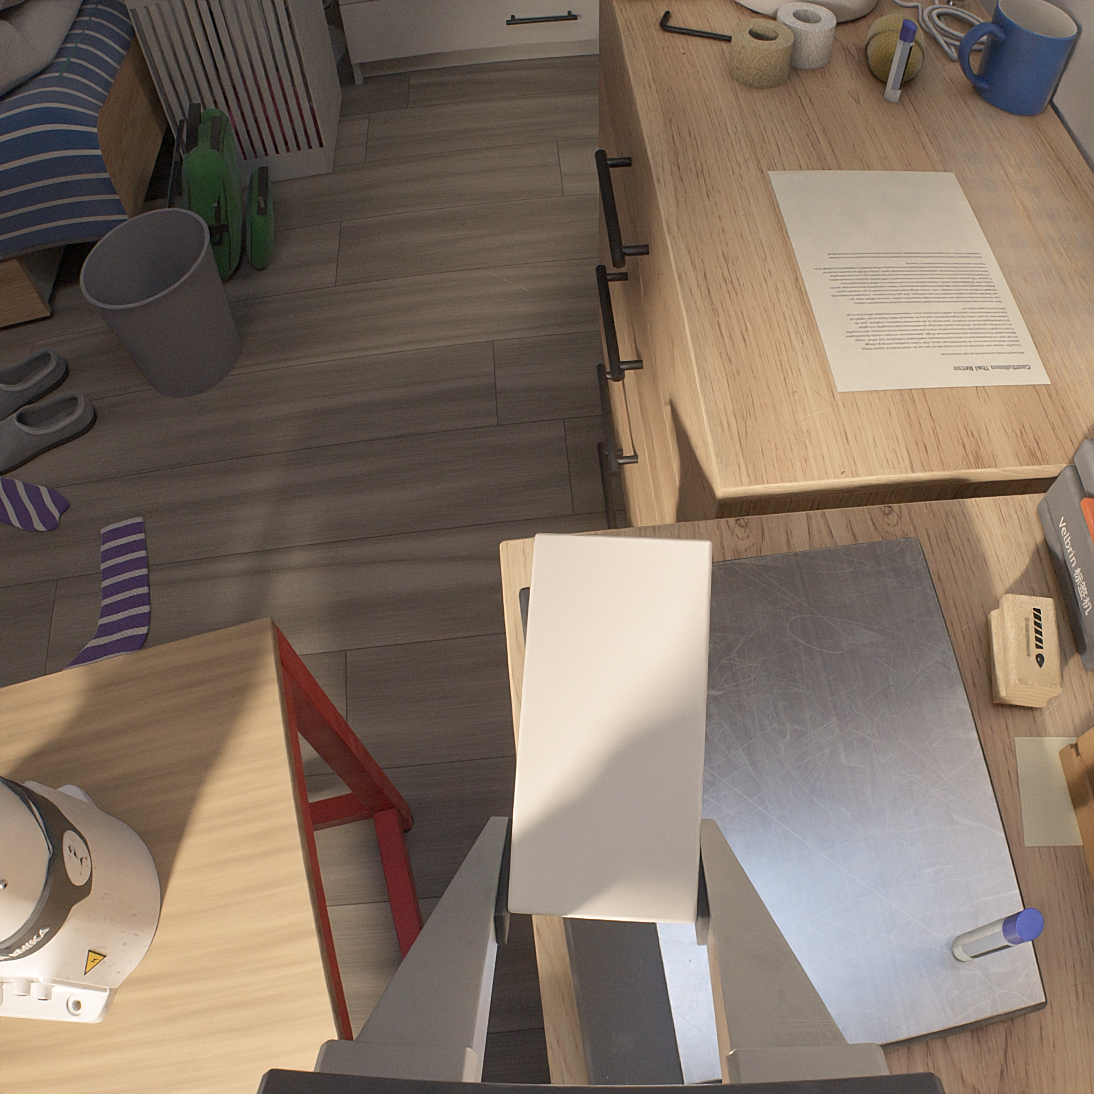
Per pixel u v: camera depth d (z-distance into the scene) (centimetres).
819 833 48.6
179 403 160.1
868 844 48.4
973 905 47.2
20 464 153.3
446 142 190.8
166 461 154.8
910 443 63.2
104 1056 60.5
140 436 157.0
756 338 66.4
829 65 81.9
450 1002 15.1
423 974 15.7
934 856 48.2
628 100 83.6
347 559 148.0
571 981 48.5
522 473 155.5
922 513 61.0
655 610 19.1
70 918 55.5
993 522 60.9
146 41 149.0
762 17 85.2
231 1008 62.8
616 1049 44.2
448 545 149.6
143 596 143.3
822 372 65.4
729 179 73.7
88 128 132.1
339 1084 11.7
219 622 142.8
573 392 162.7
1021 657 52.7
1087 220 74.6
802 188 73.5
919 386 65.2
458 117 194.7
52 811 55.6
